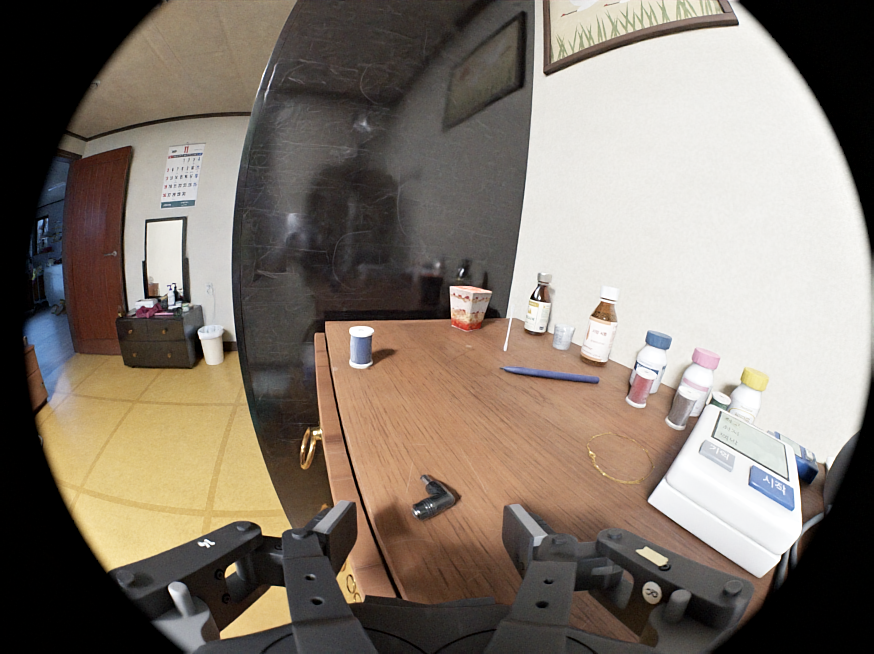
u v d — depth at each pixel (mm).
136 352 1199
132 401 928
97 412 635
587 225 457
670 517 105
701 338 277
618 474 158
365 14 298
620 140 362
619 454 181
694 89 204
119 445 595
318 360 332
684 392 208
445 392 267
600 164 411
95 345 1045
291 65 288
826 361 92
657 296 343
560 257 523
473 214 554
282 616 373
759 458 87
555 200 522
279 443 478
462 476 159
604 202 417
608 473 160
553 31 409
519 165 573
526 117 542
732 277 230
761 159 151
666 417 228
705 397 220
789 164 111
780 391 156
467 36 405
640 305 371
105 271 1041
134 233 1234
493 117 505
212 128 1379
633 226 372
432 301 567
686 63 192
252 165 328
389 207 468
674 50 198
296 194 383
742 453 98
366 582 89
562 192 503
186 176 1399
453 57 415
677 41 182
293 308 435
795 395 133
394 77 384
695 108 218
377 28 324
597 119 393
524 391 286
